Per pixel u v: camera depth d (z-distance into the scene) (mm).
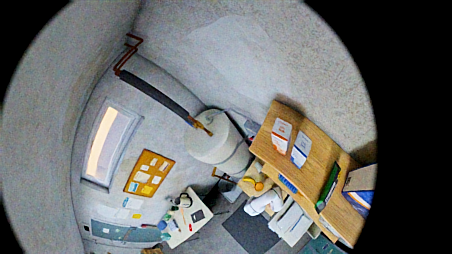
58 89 98
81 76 227
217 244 1743
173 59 592
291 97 249
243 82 445
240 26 110
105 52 273
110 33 131
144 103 958
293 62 98
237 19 83
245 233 1512
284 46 73
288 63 121
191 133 1155
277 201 510
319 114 134
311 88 105
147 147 1188
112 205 1266
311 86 99
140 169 1249
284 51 91
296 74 129
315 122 185
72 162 739
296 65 97
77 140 713
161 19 169
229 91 640
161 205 1747
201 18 136
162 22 194
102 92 685
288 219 578
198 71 617
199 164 1707
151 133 1139
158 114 1081
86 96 527
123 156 1098
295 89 192
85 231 1112
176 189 1726
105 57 337
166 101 651
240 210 1793
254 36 122
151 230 2034
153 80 883
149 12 108
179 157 1463
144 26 224
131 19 126
